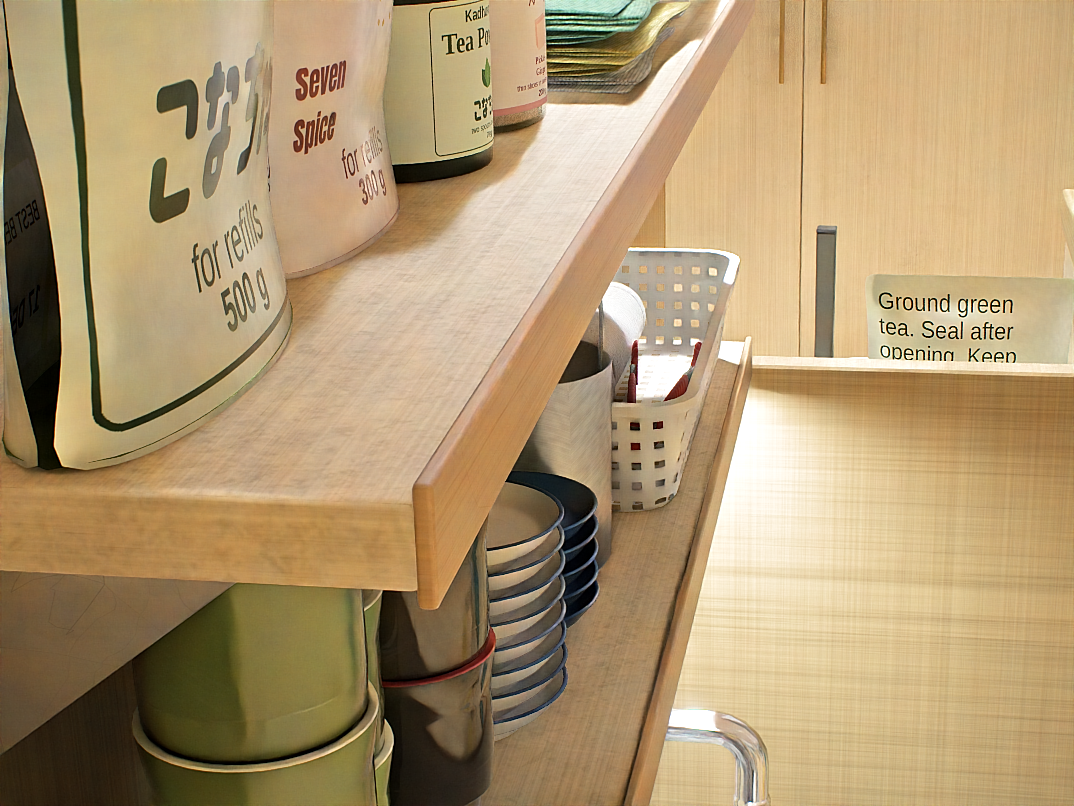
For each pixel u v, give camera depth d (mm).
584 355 1028
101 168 427
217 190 482
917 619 1445
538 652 853
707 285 1363
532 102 812
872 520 1426
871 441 1406
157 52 433
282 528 425
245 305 499
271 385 497
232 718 545
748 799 1203
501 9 787
